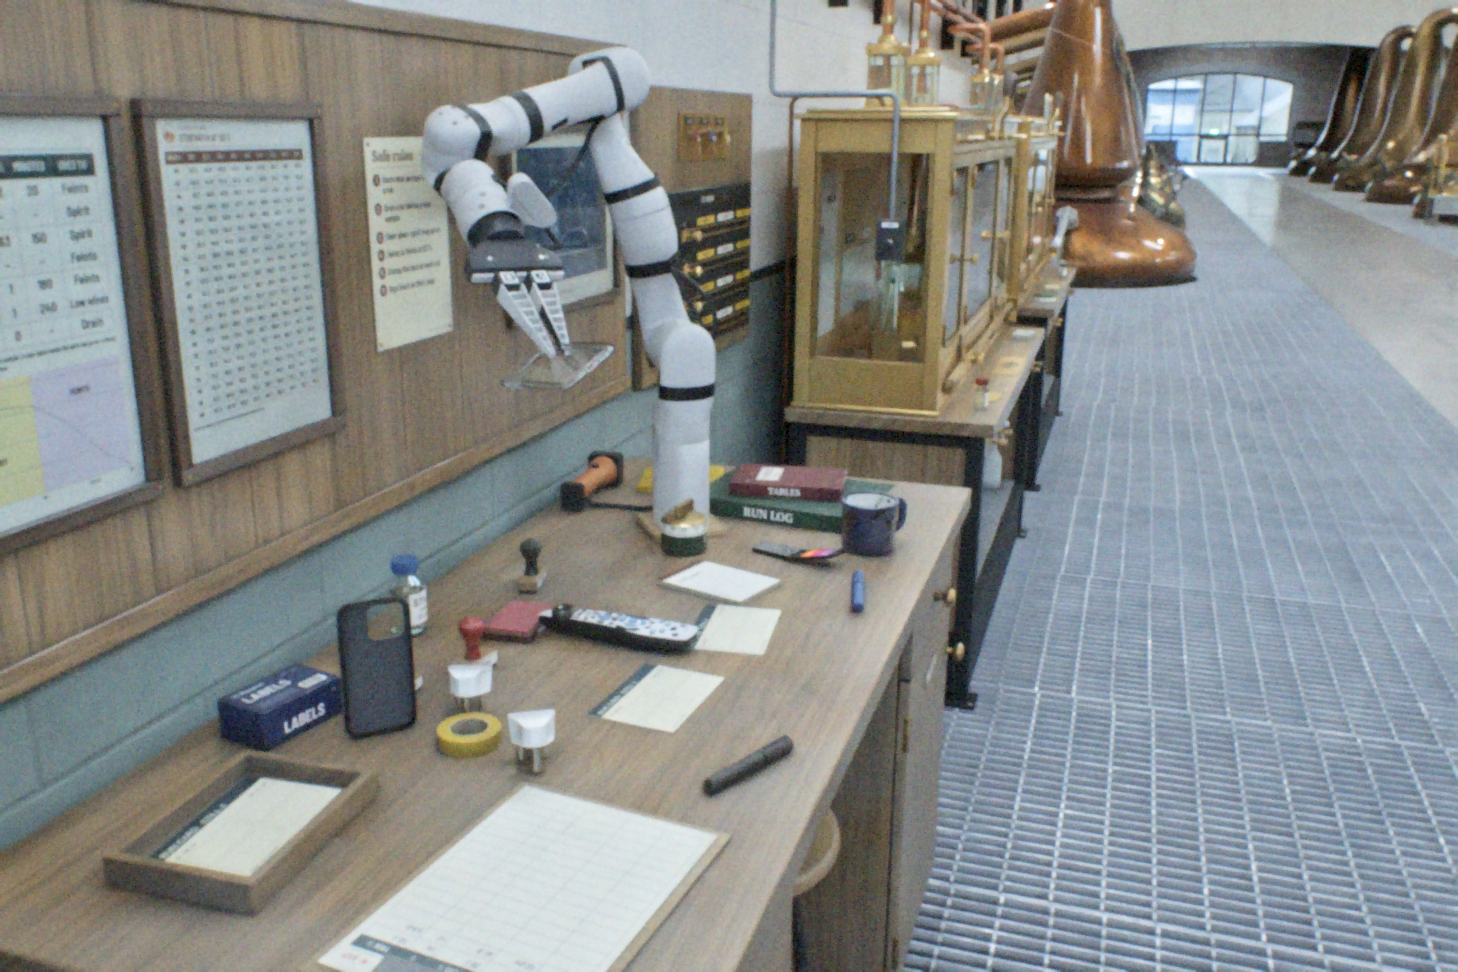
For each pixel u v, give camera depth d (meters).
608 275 2.293
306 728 1.347
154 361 1.243
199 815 1.156
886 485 2.186
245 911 1.035
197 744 1.318
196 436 1.305
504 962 0.969
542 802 1.200
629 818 1.173
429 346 1.732
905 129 3.038
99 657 1.240
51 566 1.144
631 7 2.350
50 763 1.193
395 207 1.618
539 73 1.970
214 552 1.352
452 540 1.889
